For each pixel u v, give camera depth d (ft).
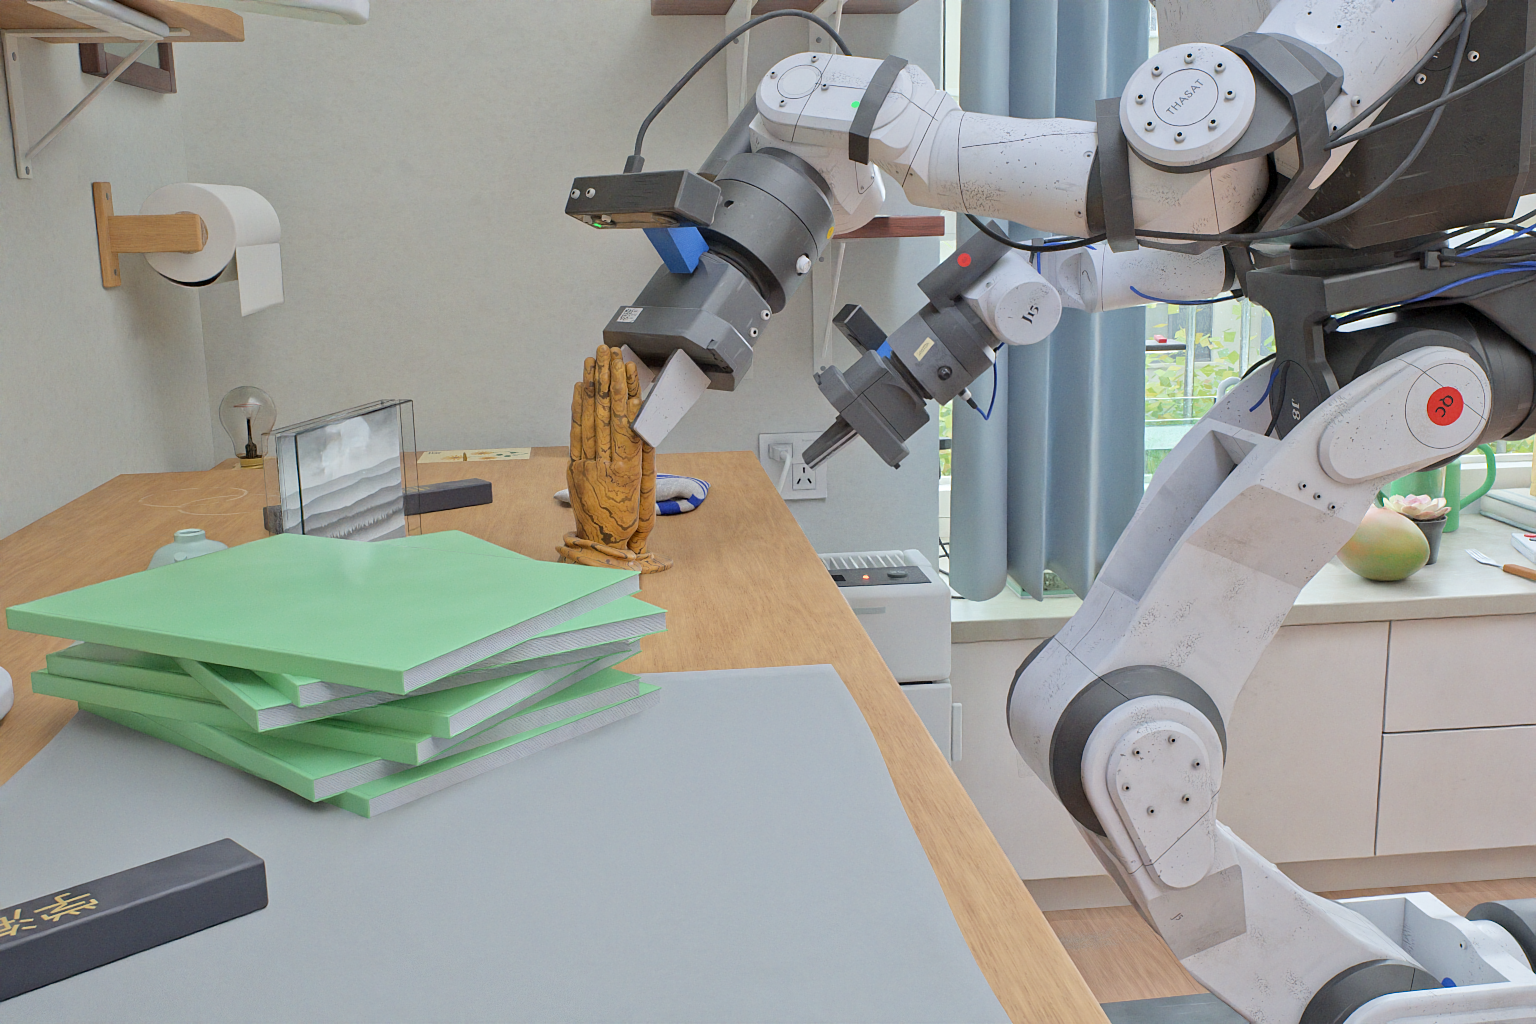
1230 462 4.109
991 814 6.640
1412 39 2.903
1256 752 6.719
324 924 1.640
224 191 4.995
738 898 1.681
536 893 1.704
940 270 4.704
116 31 3.697
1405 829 6.877
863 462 6.283
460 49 5.787
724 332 3.071
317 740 2.029
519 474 4.460
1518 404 3.851
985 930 1.611
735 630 2.771
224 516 3.926
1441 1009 4.035
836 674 2.475
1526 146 3.549
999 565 6.044
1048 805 6.661
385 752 1.975
